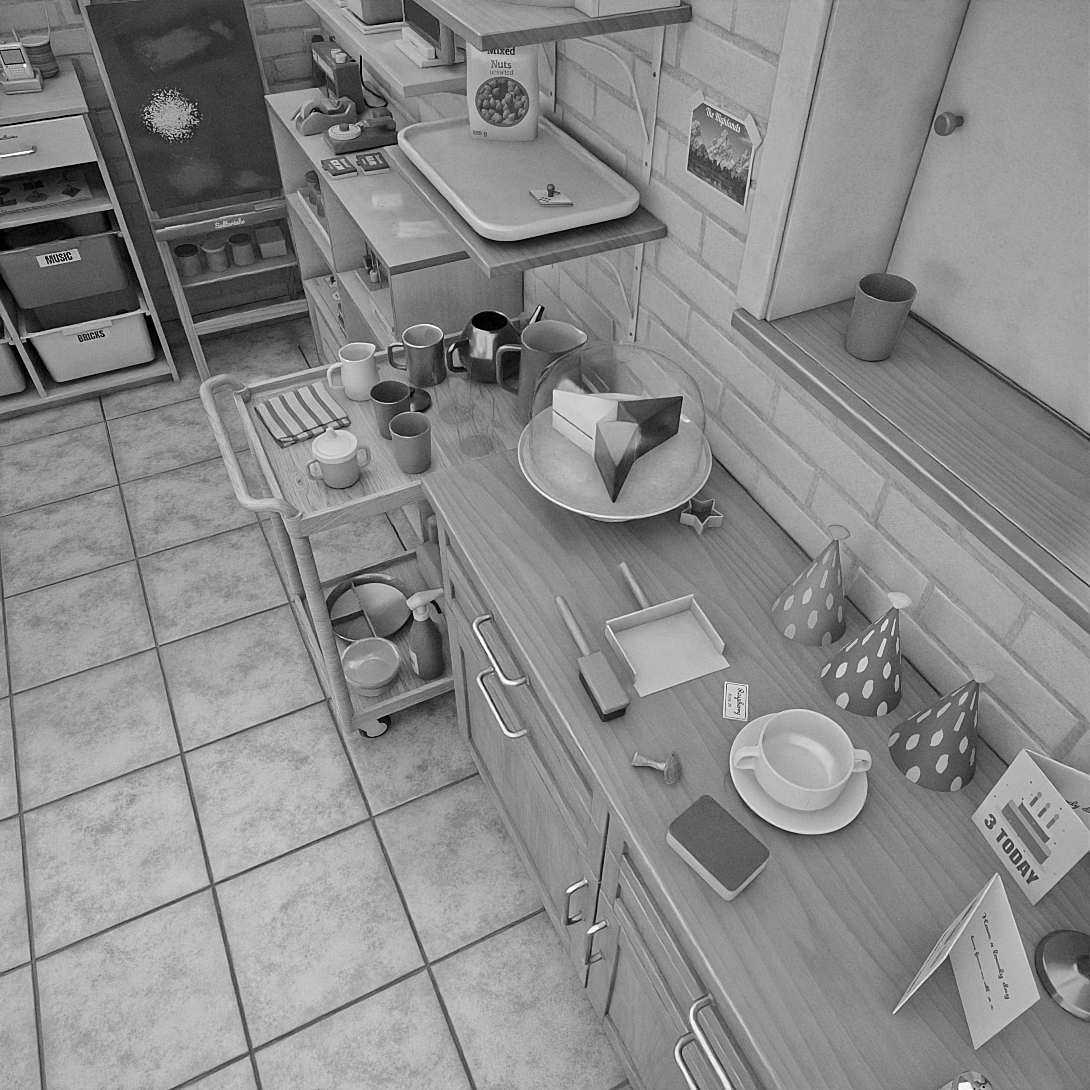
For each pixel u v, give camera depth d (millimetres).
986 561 992
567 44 1462
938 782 1021
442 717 2050
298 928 1712
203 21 2412
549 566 1268
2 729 2013
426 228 1901
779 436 1273
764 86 1075
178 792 1909
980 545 989
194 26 2409
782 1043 841
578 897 1389
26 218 2436
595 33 1113
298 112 2334
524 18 1096
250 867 1796
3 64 2327
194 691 2092
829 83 995
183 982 1641
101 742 1993
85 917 1722
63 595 2294
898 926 919
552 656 1157
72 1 2265
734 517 1344
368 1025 1595
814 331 1191
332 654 1709
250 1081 1530
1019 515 944
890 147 1098
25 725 2022
